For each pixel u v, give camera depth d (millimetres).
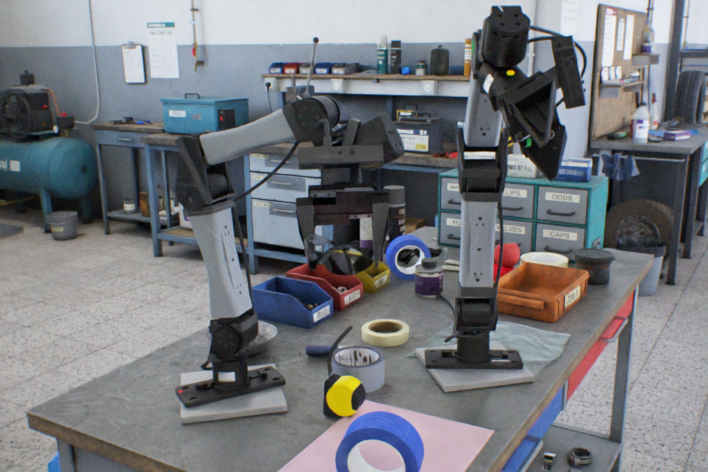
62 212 5940
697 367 3442
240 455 1156
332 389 1256
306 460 1137
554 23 3898
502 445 1180
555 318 1701
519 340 1602
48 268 5069
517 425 1243
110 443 1196
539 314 1709
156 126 5556
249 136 1175
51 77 6450
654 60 5685
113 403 1329
